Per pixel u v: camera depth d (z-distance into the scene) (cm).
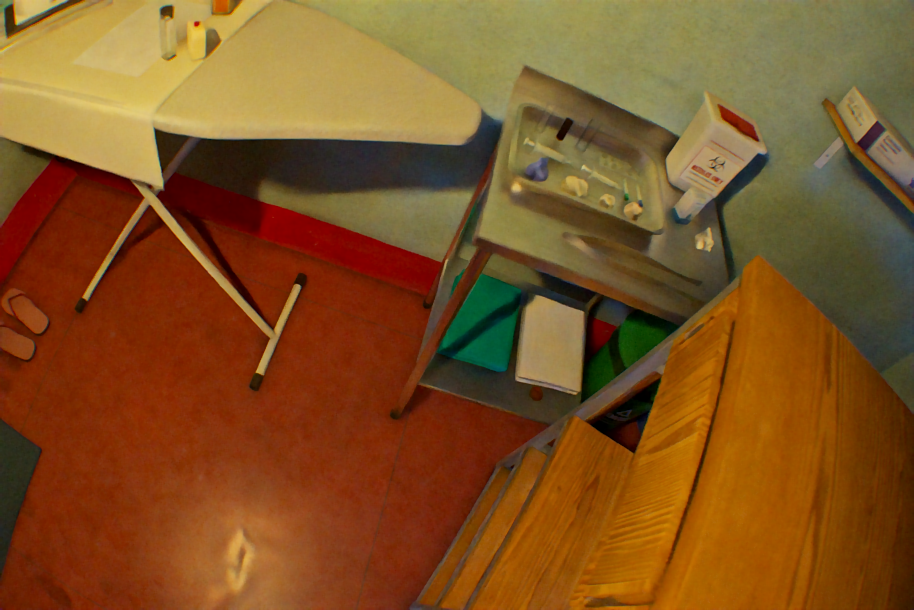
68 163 134.1
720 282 80.9
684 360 62.2
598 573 47.0
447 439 137.9
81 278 126.6
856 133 65.3
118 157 62.6
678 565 36.0
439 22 85.0
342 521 118.8
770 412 44.9
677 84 83.7
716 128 76.5
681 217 83.4
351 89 66.7
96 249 132.8
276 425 126.2
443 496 129.4
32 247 124.6
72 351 115.6
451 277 133.3
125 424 112.3
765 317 51.9
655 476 50.4
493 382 121.5
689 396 54.6
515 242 71.1
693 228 85.9
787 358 49.8
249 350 134.0
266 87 62.7
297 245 151.6
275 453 122.5
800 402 47.1
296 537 113.2
